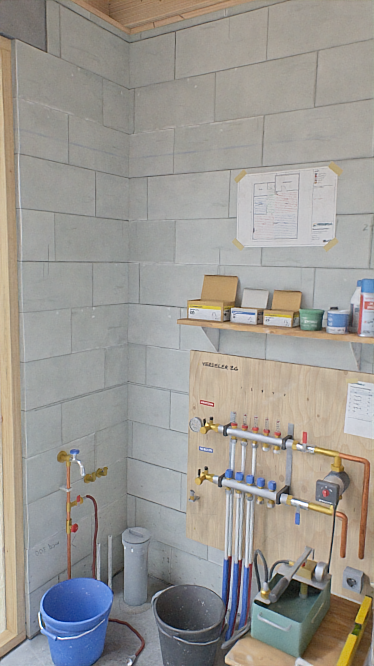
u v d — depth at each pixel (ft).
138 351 8.463
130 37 7.886
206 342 7.731
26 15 6.341
